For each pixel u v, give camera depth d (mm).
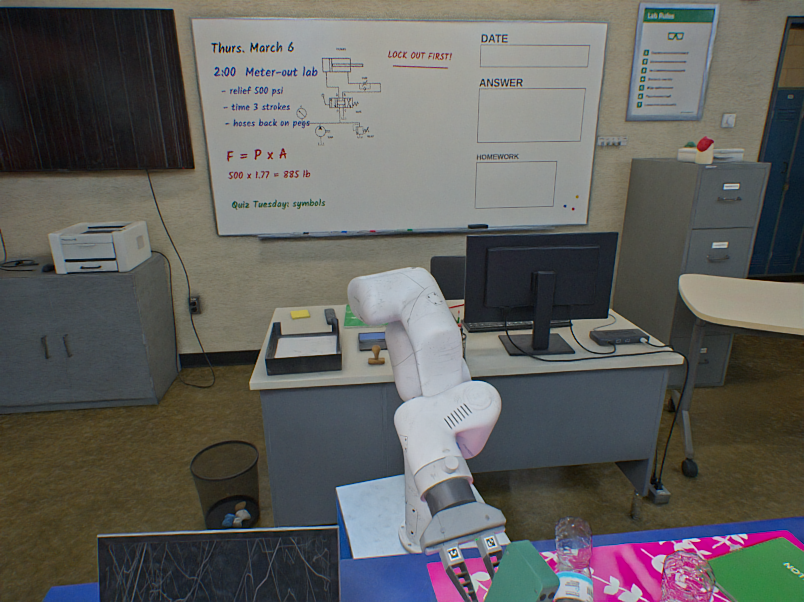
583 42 3104
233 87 2975
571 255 1809
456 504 652
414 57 3029
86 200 3096
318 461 1828
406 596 888
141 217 3161
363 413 1786
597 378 1844
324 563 725
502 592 572
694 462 2334
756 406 2932
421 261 3445
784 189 4859
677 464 2436
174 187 3127
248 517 2104
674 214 2924
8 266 2902
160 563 717
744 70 3275
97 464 2485
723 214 2810
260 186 3166
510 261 1804
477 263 1822
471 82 3107
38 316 2761
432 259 2637
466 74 3090
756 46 3236
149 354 2930
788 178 4859
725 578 901
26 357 2825
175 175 3106
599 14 3077
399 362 1048
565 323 2110
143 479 2374
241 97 2996
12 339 2785
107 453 2569
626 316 3475
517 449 1905
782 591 874
